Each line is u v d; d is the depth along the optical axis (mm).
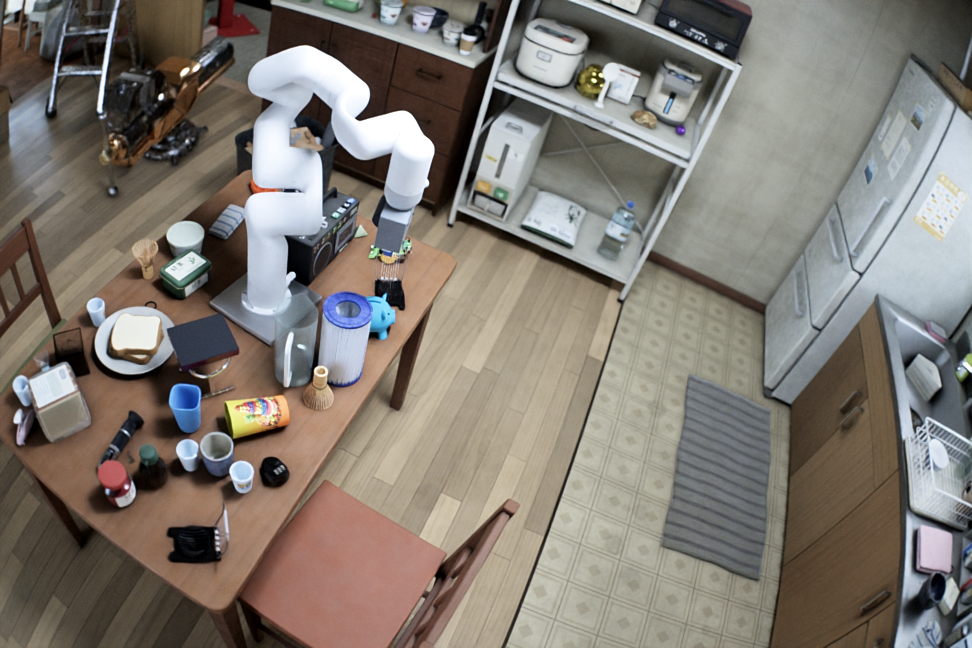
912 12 2022
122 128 2506
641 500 2272
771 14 2387
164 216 2696
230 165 3077
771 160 2804
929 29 2020
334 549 1435
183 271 1488
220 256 1642
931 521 1432
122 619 1459
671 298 3191
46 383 1082
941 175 1893
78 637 1330
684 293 3252
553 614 1875
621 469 2355
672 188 3089
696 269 3312
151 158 2946
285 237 1566
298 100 1381
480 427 2340
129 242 2527
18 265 2240
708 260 3253
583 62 2793
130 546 1034
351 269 1734
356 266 1747
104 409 1224
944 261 2081
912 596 1220
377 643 1293
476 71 2675
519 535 2058
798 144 2702
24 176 2630
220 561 1081
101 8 3425
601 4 2263
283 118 1380
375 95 2838
